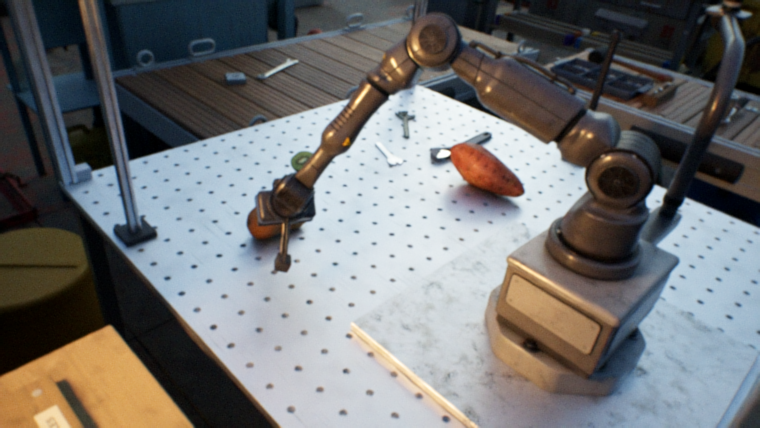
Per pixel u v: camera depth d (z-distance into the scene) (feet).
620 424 2.504
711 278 3.562
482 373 2.682
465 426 2.484
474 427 2.439
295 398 2.532
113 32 7.514
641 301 2.376
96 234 4.102
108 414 2.016
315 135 4.816
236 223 3.630
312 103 6.674
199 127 5.881
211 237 3.483
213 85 6.884
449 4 15.867
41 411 1.940
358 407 2.520
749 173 5.415
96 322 5.278
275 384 2.588
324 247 3.494
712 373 2.811
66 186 3.827
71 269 4.863
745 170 5.430
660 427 2.510
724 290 3.469
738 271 3.651
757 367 2.942
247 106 6.440
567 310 2.402
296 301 3.064
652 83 6.624
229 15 8.418
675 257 2.635
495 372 2.695
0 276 4.719
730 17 3.061
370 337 2.817
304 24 16.649
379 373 2.693
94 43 2.734
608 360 2.622
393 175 4.340
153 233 3.416
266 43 9.135
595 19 4.297
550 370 2.550
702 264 3.683
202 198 3.844
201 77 7.072
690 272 3.597
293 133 4.813
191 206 3.751
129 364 2.209
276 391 2.556
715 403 2.652
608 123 2.252
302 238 3.578
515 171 4.566
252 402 2.671
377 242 3.585
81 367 2.179
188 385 5.510
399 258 3.464
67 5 7.246
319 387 2.605
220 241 3.457
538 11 18.339
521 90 2.321
